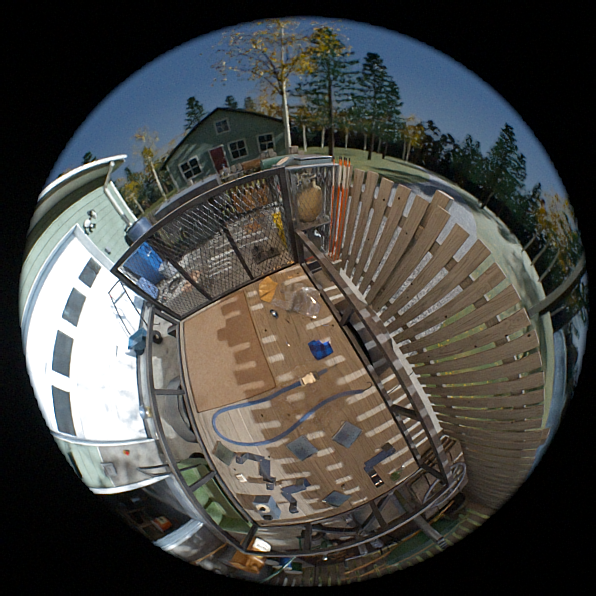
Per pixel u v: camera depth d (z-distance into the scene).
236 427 0.571
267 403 0.652
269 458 0.478
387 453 0.389
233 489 0.318
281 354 0.790
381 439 0.487
